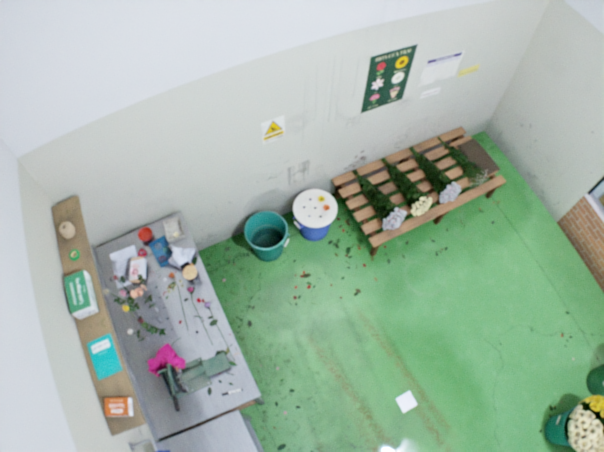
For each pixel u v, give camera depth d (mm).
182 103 2373
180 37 1981
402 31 2691
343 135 3473
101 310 2072
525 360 3487
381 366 3487
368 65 2853
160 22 1847
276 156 3285
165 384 2536
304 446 3170
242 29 2125
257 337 3593
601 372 3132
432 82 3387
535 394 3334
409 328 3644
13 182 1871
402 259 3952
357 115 3319
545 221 4170
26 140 1972
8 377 1163
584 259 3921
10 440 1001
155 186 2880
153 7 1756
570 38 3032
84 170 2400
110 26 1721
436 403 3332
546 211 4228
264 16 2115
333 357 3522
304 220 3662
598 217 3550
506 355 3515
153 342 2710
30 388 1277
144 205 2994
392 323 3665
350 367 3483
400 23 2614
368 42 2649
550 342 3559
